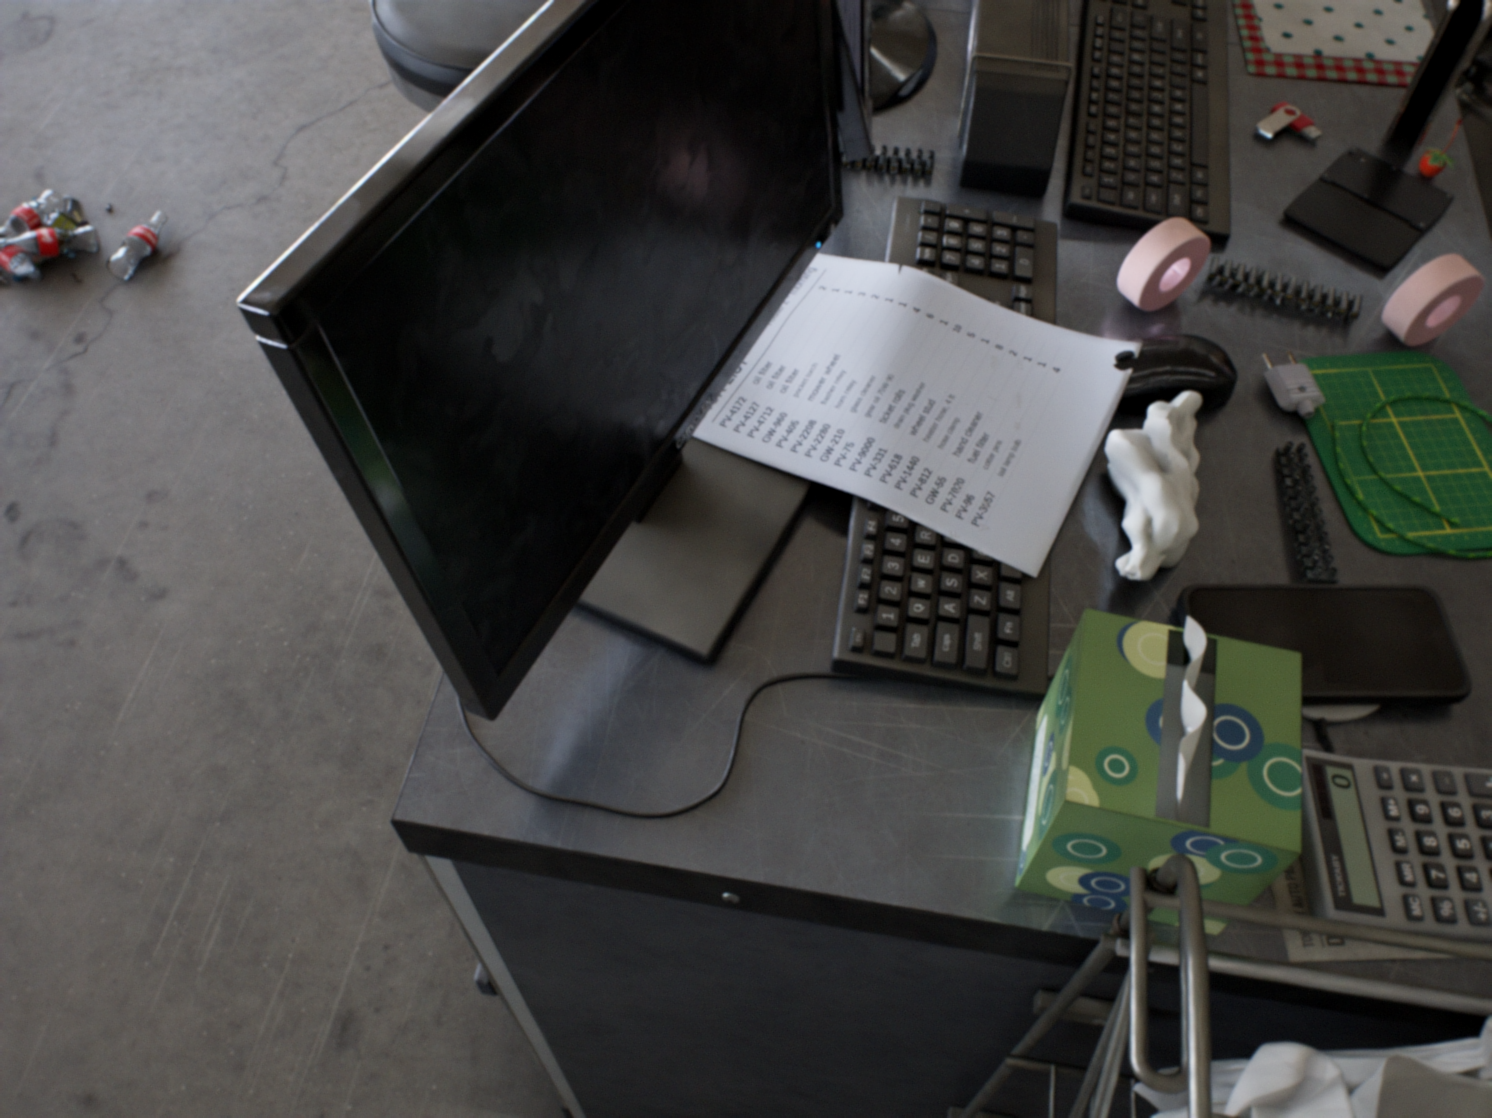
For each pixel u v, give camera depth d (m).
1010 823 0.726
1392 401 0.908
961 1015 0.862
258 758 1.829
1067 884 0.682
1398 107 1.044
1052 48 1.015
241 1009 1.628
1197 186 1.021
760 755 0.749
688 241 0.693
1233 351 0.939
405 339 0.505
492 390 0.569
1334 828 0.700
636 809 0.728
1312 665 0.767
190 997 1.635
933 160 1.037
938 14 1.181
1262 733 0.622
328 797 1.796
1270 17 1.180
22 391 2.224
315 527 2.063
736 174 0.720
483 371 0.559
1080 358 0.904
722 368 0.777
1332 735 0.760
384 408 0.506
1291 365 0.908
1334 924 0.558
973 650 0.766
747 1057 1.078
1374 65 1.142
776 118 0.745
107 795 1.793
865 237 1.005
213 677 1.903
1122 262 0.992
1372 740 0.758
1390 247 0.995
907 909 0.697
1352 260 0.997
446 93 1.515
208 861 1.740
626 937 0.845
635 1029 1.064
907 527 0.814
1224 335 0.949
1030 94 0.989
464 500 0.576
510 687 0.661
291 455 2.147
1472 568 0.831
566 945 0.887
